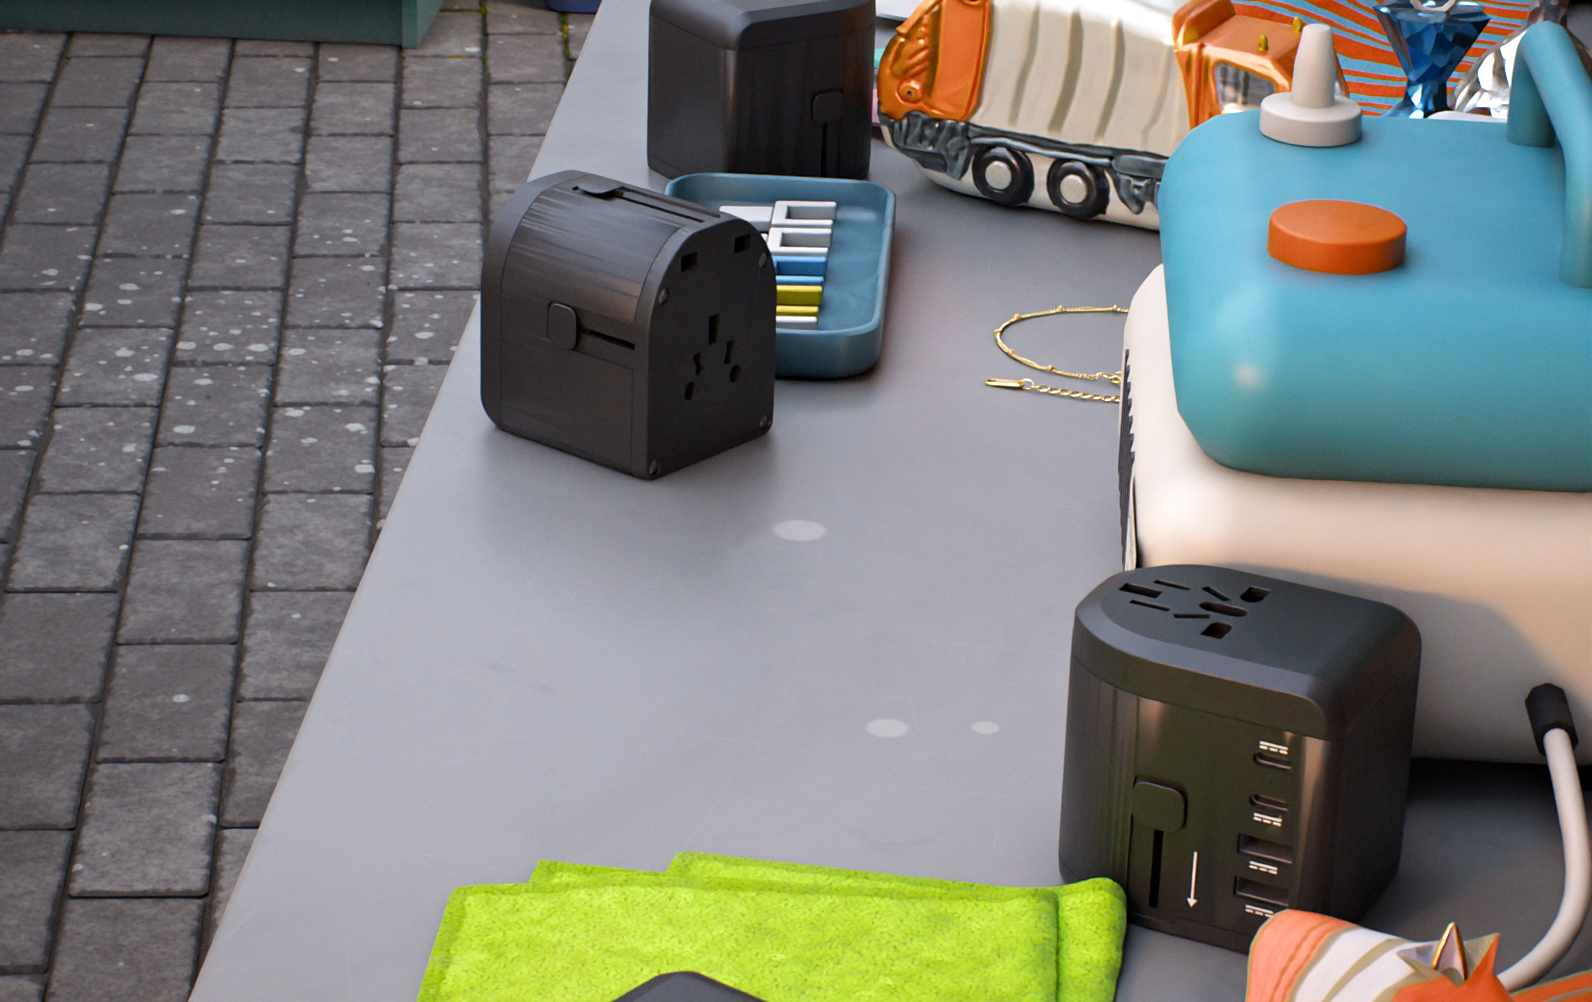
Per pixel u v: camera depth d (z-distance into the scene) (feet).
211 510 10.070
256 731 8.866
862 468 3.507
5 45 14.075
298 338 11.302
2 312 11.413
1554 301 2.835
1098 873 2.727
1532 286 2.856
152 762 8.716
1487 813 2.908
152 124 13.218
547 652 3.111
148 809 8.482
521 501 3.403
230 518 10.025
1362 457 2.826
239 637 9.371
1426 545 2.832
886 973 2.595
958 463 3.528
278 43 14.211
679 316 3.426
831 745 2.973
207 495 10.164
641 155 4.362
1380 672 2.666
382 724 2.975
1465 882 2.802
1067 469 3.525
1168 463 2.918
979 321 3.888
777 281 3.887
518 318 3.495
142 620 9.409
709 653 3.122
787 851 2.807
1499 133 3.223
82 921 7.998
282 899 2.707
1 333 11.246
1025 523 3.402
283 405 10.808
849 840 2.827
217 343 11.236
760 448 3.543
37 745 8.751
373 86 13.736
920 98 4.220
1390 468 2.836
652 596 3.222
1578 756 2.900
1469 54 4.880
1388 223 2.898
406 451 10.514
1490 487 2.854
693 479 3.466
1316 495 2.847
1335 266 2.861
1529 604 2.836
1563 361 2.802
